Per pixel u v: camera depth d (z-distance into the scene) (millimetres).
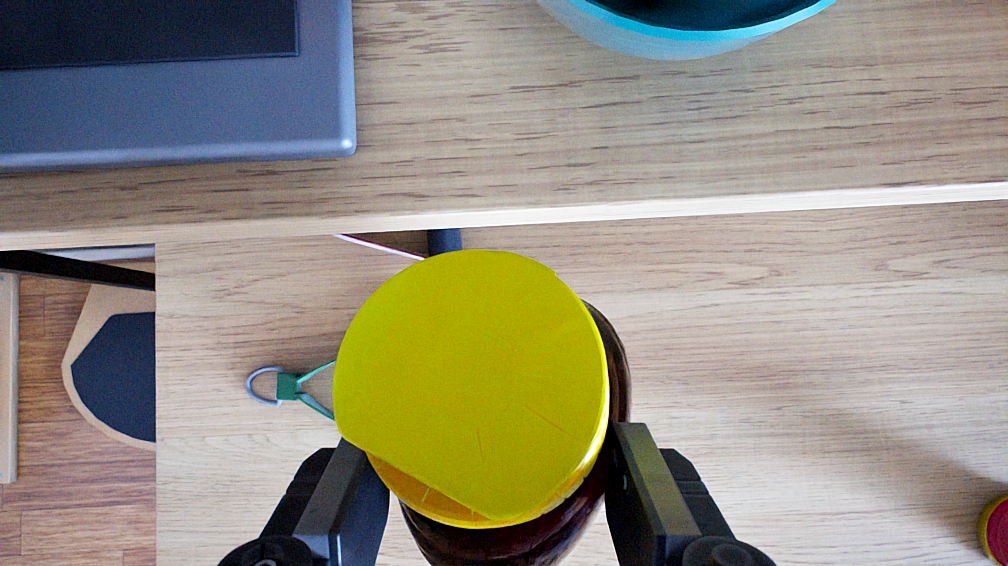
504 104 200
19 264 904
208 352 551
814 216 562
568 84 200
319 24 189
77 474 1403
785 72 201
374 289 556
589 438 84
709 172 198
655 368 550
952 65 201
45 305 1434
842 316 554
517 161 198
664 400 548
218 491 541
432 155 198
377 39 201
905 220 561
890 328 553
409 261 558
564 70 201
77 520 1395
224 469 543
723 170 198
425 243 559
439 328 94
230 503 540
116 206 197
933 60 201
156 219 197
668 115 199
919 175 198
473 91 200
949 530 539
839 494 541
